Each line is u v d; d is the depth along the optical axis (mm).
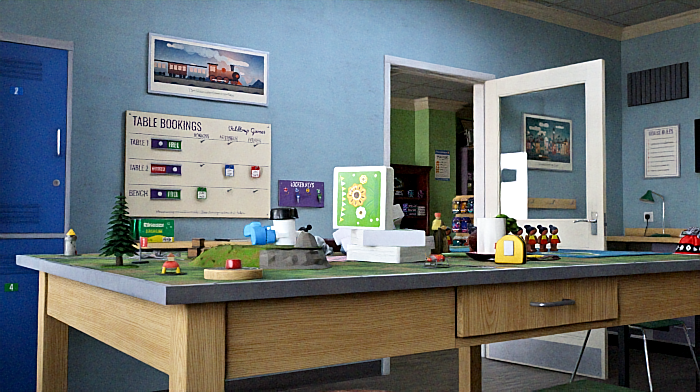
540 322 1562
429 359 5107
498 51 5327
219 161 3933
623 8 5607
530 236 2301
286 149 4214
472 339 1463
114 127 3621
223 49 3977
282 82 4213
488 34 5269
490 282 1412
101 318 1505
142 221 3400
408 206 9359
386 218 1723
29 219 2952
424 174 9479
